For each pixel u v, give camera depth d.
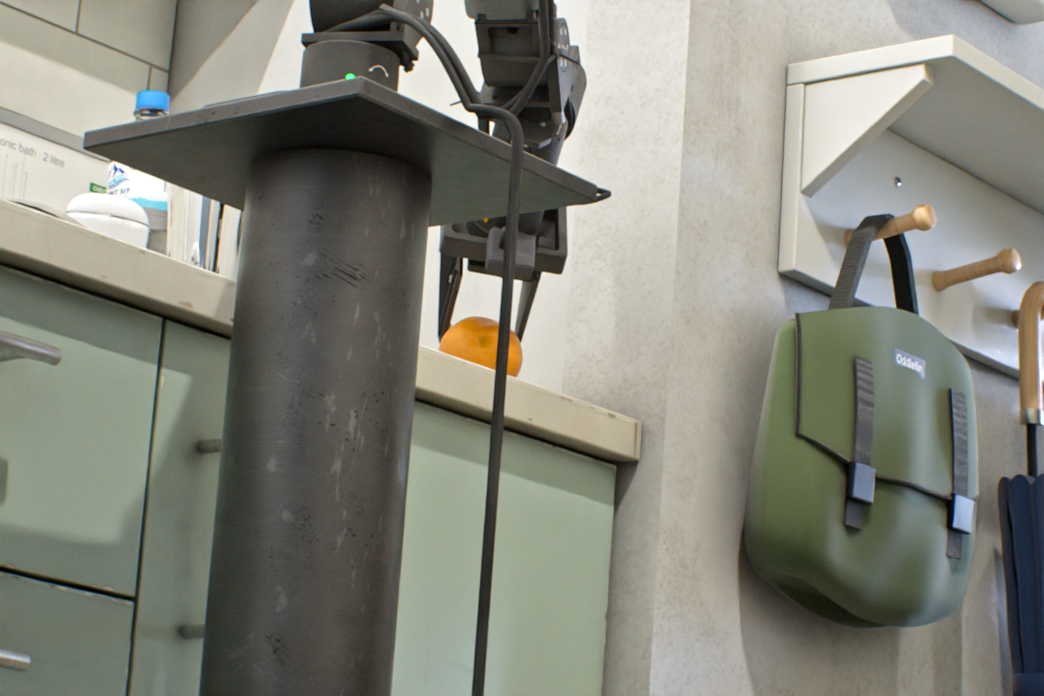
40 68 2.636
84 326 1.859
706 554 2.313
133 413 1.887
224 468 1.673
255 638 1.621
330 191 1.680
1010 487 2.625
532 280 2.250
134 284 1.871
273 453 1.647
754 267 2.408
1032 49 2.842
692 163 2.350
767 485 2.306
